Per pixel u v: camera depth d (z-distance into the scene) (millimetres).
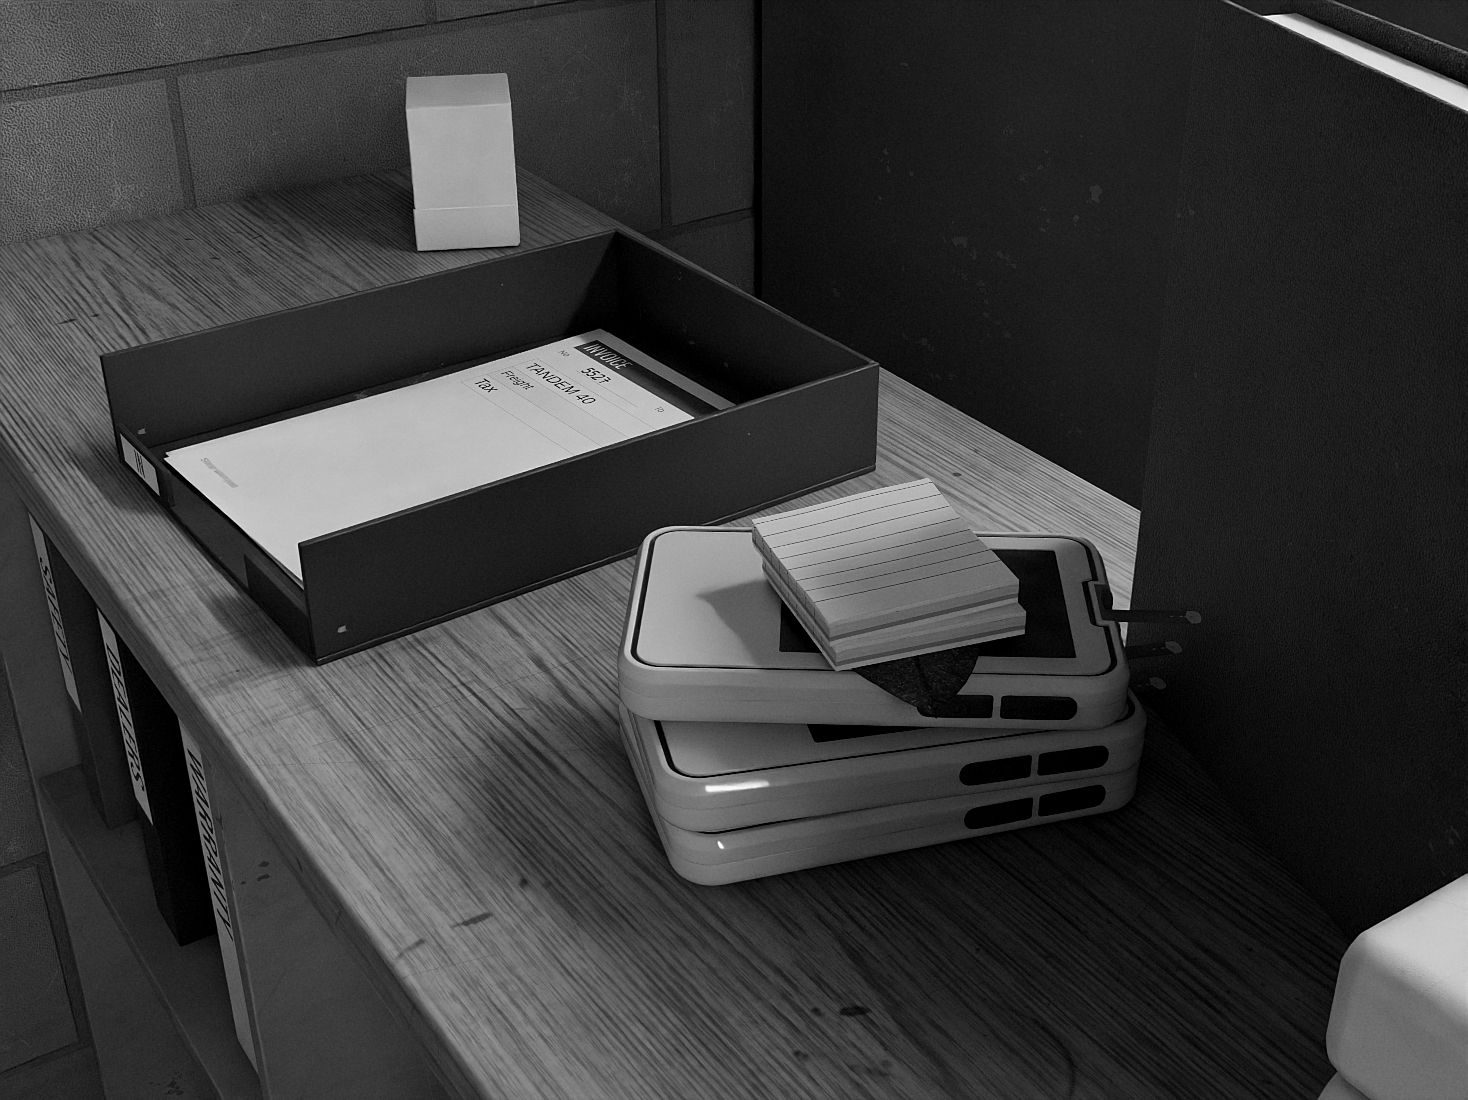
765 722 693
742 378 1065
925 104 1404
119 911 1324
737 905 690
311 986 1004
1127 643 812
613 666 830
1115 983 653
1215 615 732
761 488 947
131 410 995
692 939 674
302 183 1408
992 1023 637
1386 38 635
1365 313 606
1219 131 677
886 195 1477
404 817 737
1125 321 1289
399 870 709
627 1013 642
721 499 934
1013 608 695
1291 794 695
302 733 786
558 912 687
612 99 1529
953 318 1449
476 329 1103
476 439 1013
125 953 1576
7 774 1474
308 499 954
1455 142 550
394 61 1409
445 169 1248
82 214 1325
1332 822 670
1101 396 1331
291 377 1043
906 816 700
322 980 1006
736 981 655
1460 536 575
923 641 684
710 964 663
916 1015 640
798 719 690
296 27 1356
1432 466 583
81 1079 1637
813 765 678
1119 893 695
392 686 817
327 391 1060
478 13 1431
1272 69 638
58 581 1297
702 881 691
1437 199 562
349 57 1388
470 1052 626
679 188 1602
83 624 1321
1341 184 609
